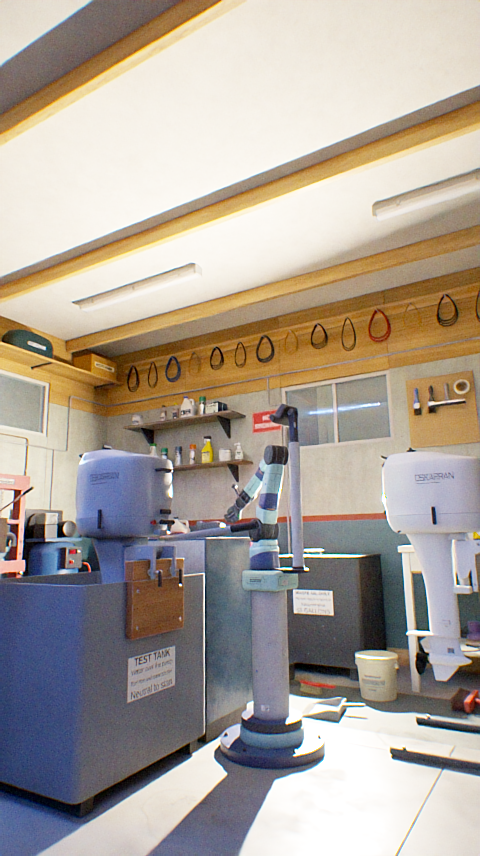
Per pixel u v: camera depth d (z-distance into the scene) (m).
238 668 2.850
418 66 2.425
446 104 2.641
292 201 3.380
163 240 3.574
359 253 4.011
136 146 2.888
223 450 4.988
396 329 4.488
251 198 3.235
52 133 2.787
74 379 5.638
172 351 5.703
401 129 2.798
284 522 4.725
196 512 5.216
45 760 1.933
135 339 5.644
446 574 2.573
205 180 3.170
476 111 2.615
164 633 2.330
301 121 2.734
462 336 4.207
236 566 2.948
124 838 1.745
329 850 1.659
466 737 2.572
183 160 3.000
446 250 3.756
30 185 3.189
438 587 2.581
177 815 1.885
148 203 3.377
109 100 2.584
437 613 2.566
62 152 2.923
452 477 2.519
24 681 2.050
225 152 2.943
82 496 2.457
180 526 5.072
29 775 1.960
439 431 4.161
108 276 4.296
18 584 2.154
